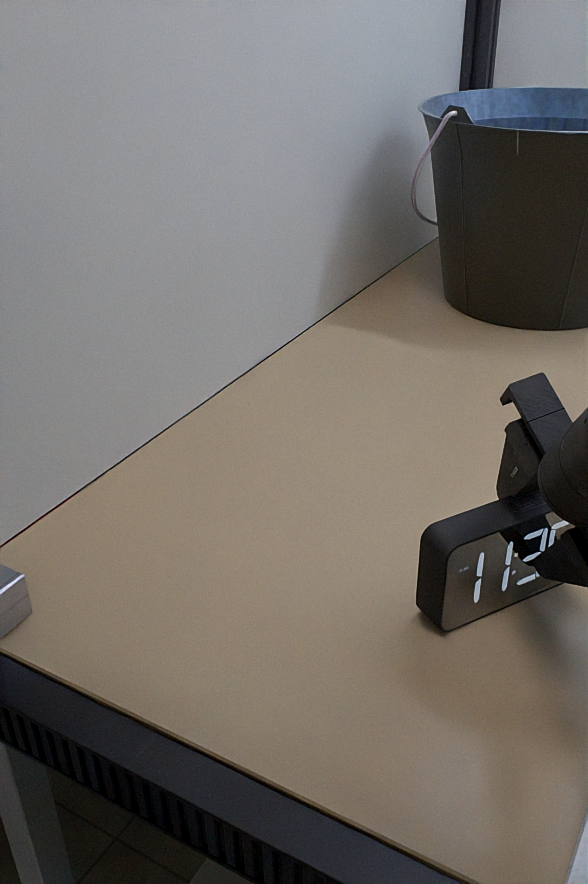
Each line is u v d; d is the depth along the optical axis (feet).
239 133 2.635
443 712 1.668
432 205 4.237
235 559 2.100
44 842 2.407
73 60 1.980
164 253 2.455
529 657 1.793
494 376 2.968
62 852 2.500
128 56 2.133
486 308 3.351
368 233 3.653
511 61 4.104
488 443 2.568
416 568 2.057
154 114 2.271
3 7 1.779
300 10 2.765
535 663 1.778
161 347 2.554
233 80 2.541
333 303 3.520
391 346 3.208
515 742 1.602
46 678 1.779
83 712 1.697
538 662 1.780
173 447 2.581
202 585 2.016
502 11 4.024
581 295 3.213
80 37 1.982
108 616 1.927
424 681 1.739
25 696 1.736
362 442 2.587
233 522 2.236
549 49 3.995
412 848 1.417
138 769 1.576
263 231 2.900
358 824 1.459
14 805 2.286
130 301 2.375
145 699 1.711
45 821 2.386
